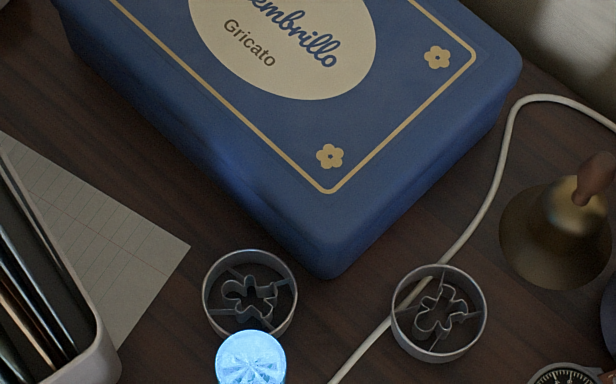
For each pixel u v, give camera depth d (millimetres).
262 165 558
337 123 568
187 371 588
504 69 583
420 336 591
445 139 567
